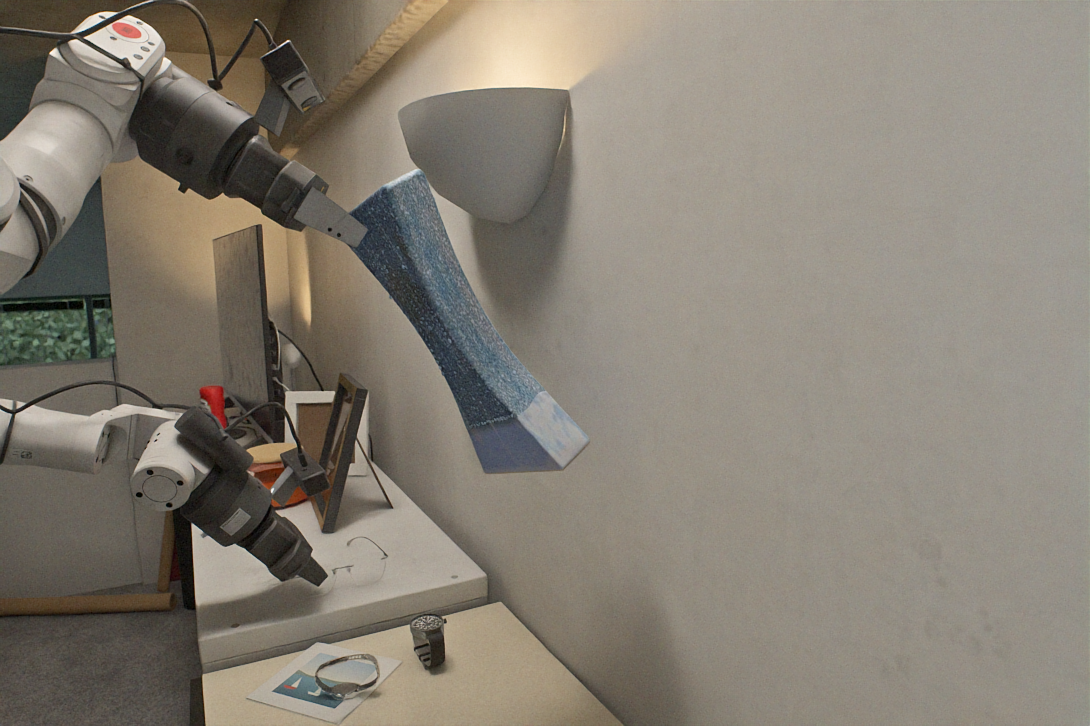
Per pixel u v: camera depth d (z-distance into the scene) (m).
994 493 0.372
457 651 0.872
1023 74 0.339
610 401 0.717
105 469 2.556
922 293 0.402
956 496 0.392
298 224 0.654
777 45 0.482
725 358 0.558
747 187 0.521
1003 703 0.373
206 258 2.614
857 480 0.454
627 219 0.663
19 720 1.795
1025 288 0.349
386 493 1.364
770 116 0.494
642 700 0.707
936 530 0.405
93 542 2.562
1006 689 0.371
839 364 0.460
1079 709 0.337
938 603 0.407
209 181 0.603
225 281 1.933
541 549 0.891
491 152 0.759
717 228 0.554
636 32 0.625
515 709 0.753
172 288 2.571
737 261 0.537
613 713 0.762
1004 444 0.366
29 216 0.431
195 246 2.591
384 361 1.515
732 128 0.529
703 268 0.573
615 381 0.705
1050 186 0.334
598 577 0.767
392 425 1.499
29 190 0.445
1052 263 0.336
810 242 0.473
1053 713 0.349
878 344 0.432
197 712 1.073
